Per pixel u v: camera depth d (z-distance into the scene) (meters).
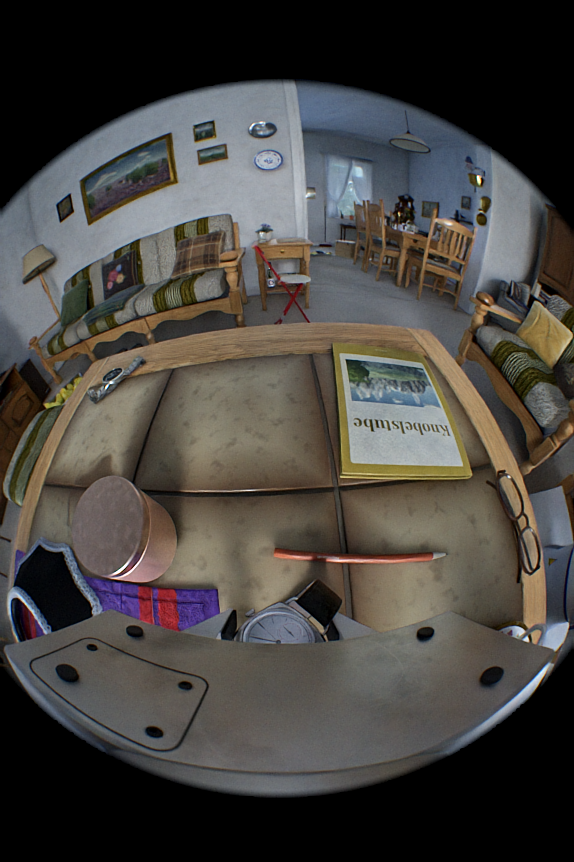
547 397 0.422
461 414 0.229
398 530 0.163
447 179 1.186
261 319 1.548
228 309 1.221
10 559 0.510
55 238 0.774
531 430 0.541
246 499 0.190
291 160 0.777
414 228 1.850
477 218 0.870
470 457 0.194
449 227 1.032
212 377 0.287
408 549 0.152
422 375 0.257
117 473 0.211
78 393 0.313
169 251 1.213
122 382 0.308
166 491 0.199
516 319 0.640
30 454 0.435
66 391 1.216
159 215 1.081
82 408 0.285
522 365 0.530
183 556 0.162
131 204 0.887
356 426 0.215
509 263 1.047
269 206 1.172
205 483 0.201
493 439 0.203
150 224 1.131
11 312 0.778
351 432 0.211
